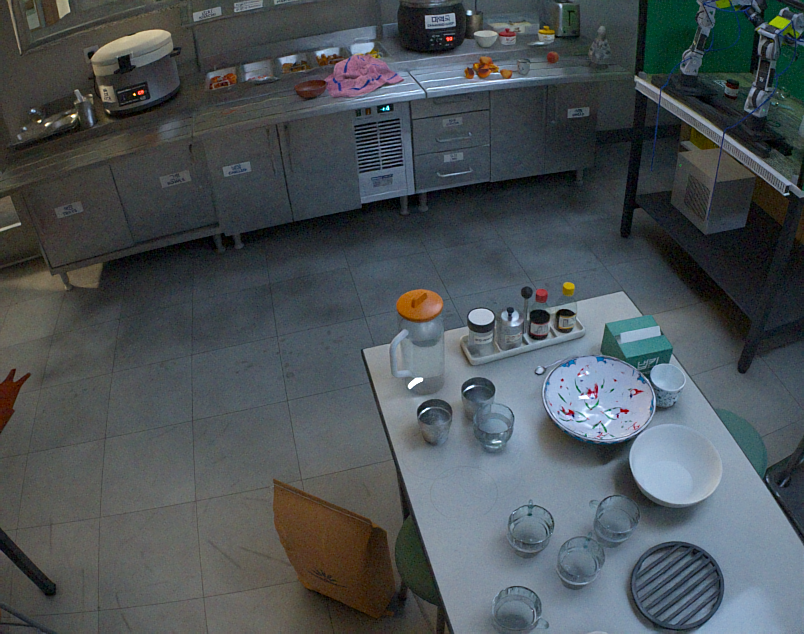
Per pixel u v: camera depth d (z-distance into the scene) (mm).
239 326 2859
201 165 2987
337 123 2962
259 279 3124
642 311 2765
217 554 1969
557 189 3625
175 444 2343
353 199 3255
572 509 1188
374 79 2744
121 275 3257
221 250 3325
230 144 2880
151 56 2556
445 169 3312
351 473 2212
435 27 2839
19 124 2956
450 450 1324
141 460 2285
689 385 1406
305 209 3218
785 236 1975
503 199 3561
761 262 2618
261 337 2792
